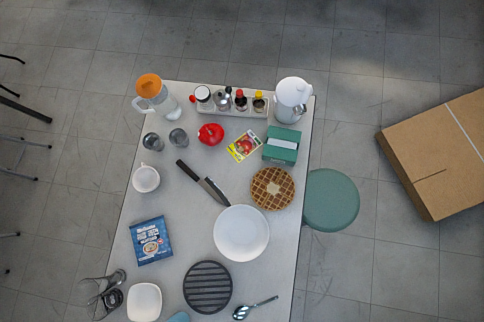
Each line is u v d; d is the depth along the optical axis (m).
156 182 0.947
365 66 1.851
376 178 1.670
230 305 0.892
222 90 0.980
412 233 1.575
